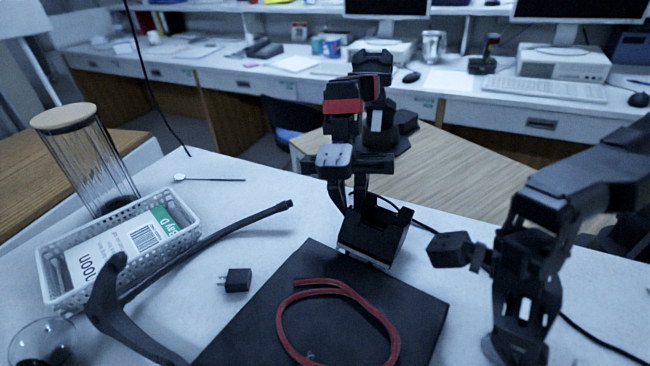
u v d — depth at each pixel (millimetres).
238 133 2542
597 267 510
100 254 567
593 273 502
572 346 416
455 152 1039
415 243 575
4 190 1008
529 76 1442
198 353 439
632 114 1128
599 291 476
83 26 2793
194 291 521
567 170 318
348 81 463
